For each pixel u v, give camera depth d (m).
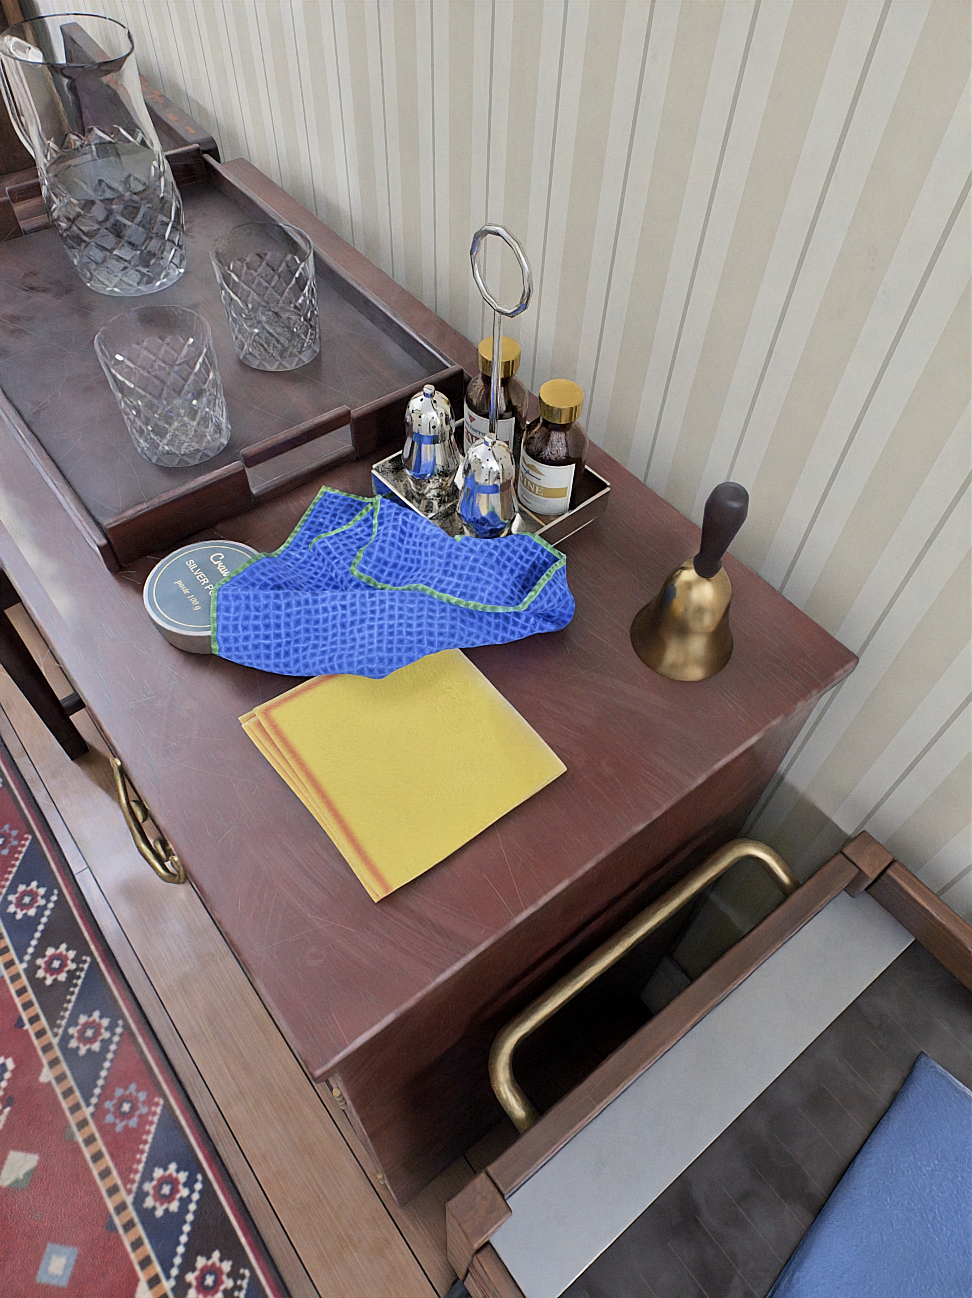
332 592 0.581
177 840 0.510
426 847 0.507
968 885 0.675
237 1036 1.269
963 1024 0.637
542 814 0.527
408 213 0.842
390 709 0.560
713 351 0.620
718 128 0.533
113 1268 1.101
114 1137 1.184
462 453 0.697
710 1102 0.601
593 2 0.561
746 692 0.584
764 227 0.540
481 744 0.543
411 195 0.824
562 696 0.578
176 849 0.507
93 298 0.810
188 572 0.597
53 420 0.710
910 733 0.646
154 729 0.552
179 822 0.516
